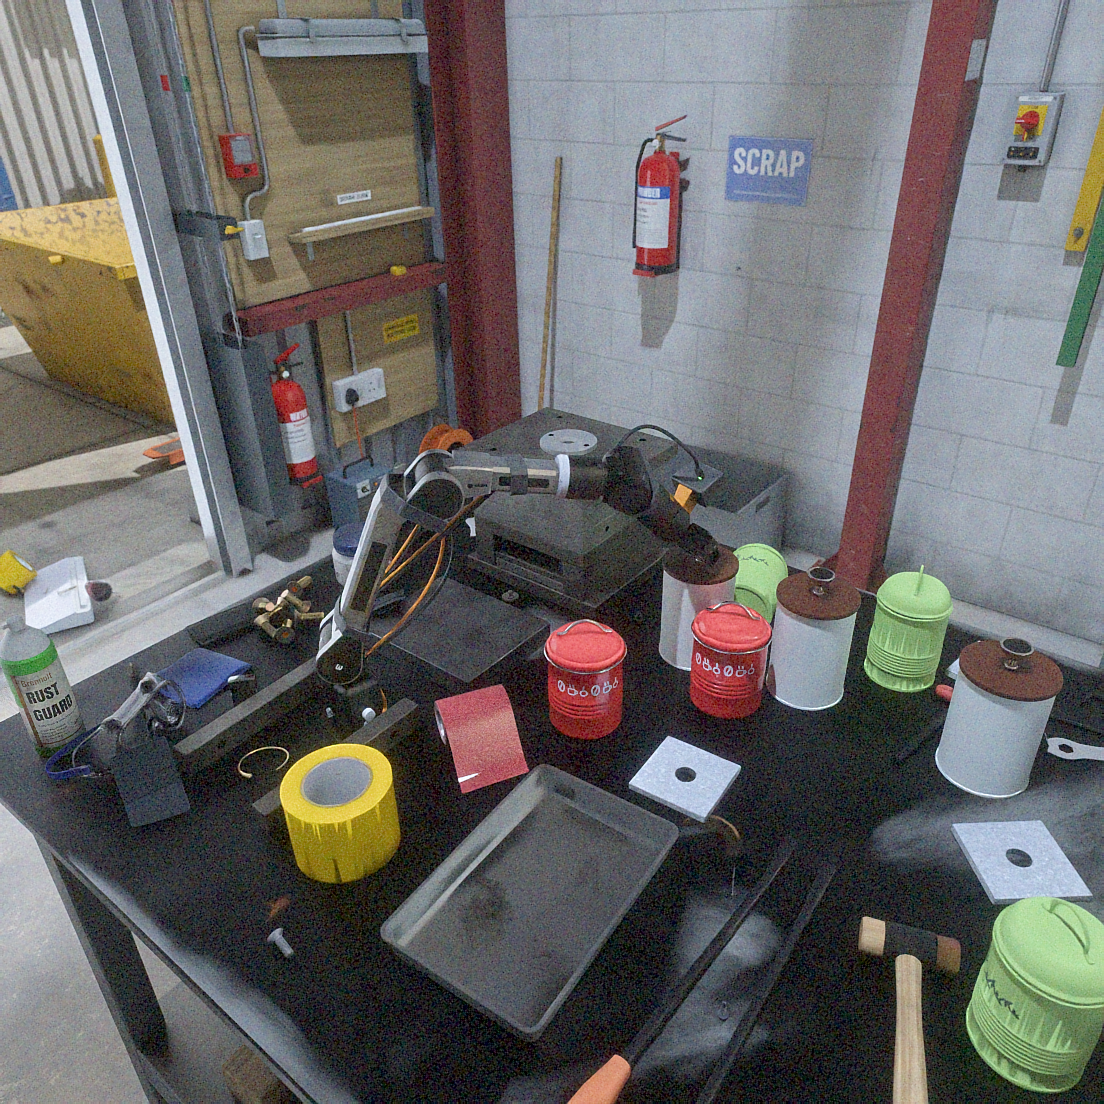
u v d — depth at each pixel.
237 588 3.325
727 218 3.122
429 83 3.530
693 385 3.488
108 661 2.949
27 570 3.267
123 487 4.093
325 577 1.653
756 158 2.973
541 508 1.483
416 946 0.980
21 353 5.862
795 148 2.882
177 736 1.284
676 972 0.949
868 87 2.684
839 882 1.044
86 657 2.971
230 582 3.362
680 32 2.964
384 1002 0.926
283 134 3.087
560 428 1.619
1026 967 0.790
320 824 1.005
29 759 1.250
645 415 3.693
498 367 3.904
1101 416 2.658
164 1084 1.558
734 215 3.102
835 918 1.003
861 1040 0.884
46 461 4.359
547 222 3.603
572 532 1.461
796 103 2.828
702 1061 0.868
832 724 1.280
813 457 3.293
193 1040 1.605
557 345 3.833
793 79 2.805
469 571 1.662
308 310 3.254
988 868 1.045
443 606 1.497
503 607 1.491
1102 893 1.028
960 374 2.853
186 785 1.199
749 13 2.808
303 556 3.521
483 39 3.294
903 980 0.910
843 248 2.918
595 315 3.643
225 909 1.028
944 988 0.930
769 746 1.243
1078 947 0.789
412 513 1.116
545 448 1.525
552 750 1.243
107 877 1.072
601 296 3.587
